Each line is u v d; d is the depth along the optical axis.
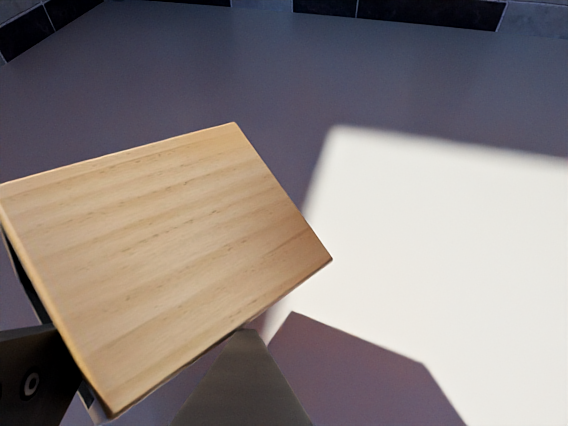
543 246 0.303
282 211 0.158
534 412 0.222
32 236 0.109
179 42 0.571
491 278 0.284
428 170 0.367
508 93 0.458
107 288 0.111
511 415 0.221
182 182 0.142
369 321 0.263
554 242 0.306
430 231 0.316
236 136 0.167
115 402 0.098
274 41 0.566
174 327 0.115
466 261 0.295
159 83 0.489
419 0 0.575
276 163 0.378
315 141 0.400
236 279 0.132
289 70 0.505
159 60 0.532
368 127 0.415
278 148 0.394
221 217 0.142
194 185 0.144
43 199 0.115
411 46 0.547
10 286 0.288
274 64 0.517
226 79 0.492
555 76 0.484
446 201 0.339
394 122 0.421
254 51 0.545
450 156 0.380
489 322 0.261
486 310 0.267
